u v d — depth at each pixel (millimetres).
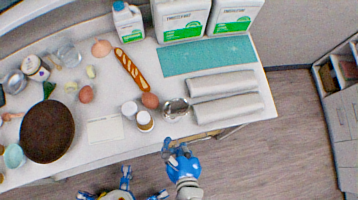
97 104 784
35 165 799
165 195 1478
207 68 778
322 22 868
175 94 790
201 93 761
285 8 759
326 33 995
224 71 785
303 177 1750
